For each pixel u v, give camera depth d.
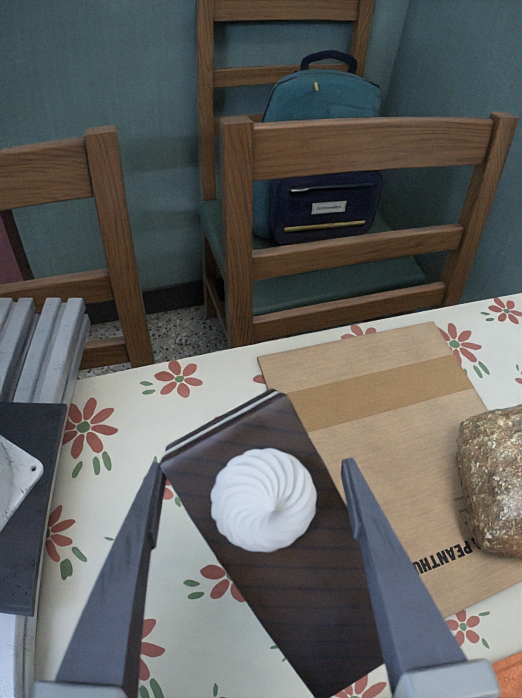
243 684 0.334
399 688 0.116
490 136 0.639
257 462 0.165
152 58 0.947
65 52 0.853
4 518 0.323
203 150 1.067
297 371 0.518
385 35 1.109
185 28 0.926
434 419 0.511
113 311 1.424
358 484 0.179
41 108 0.918
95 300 0.577
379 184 1.002
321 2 0.951
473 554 0.427
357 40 1.039
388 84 1.221
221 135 0.497
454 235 0.743
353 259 0.694
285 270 0.657
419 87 1.108
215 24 0.945
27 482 0.346
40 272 1.226
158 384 0.483
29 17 0.759
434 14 0.986
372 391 0.519
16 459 0.355
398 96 1.199
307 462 0.186
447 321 0.609
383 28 1.093
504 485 0.403
